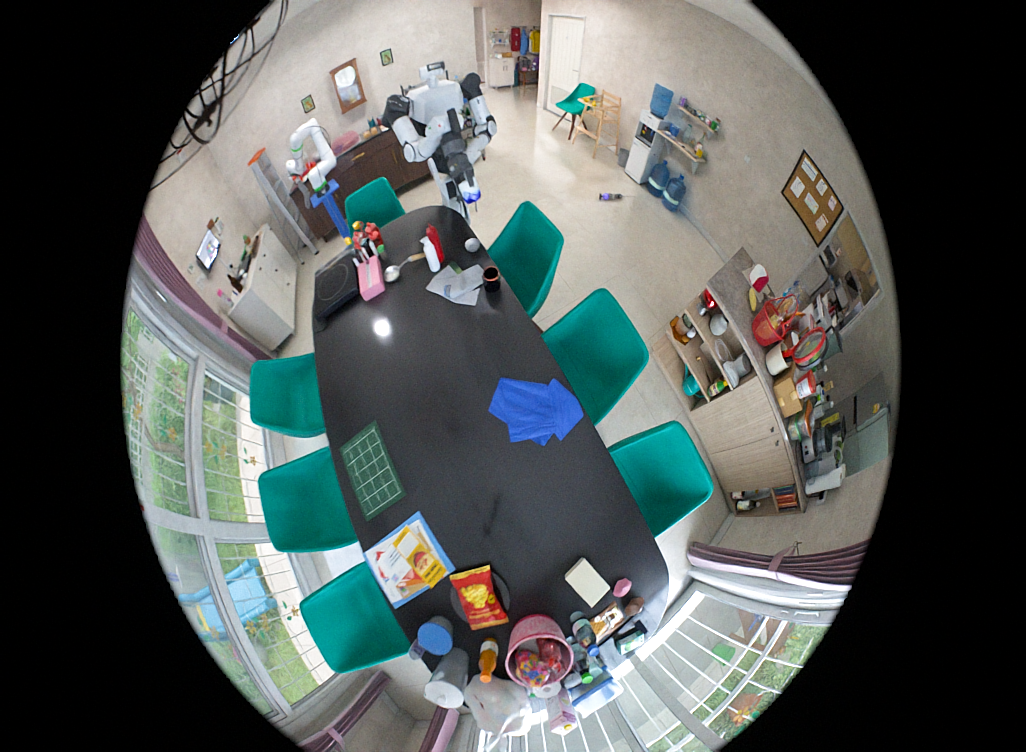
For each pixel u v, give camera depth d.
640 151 2.359
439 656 0.561
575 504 0.790
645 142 2.199
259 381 0.894
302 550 0.674
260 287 1.332
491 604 0.618
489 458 0.851
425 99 0.749
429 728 0.530
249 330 1.380
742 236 1.847
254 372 0.869
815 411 0.632
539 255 1.286
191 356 0.606
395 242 1.234
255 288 1.251
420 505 0.786
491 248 1.420
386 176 2.241
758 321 0.859
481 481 0.823
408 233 1.256
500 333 1.022
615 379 1.085
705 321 1.235
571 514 0.778
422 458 0.847
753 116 0.850
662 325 1.909
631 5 0.930
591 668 0.462
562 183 2.602
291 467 0.873
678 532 1.319
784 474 0.724
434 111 0.820
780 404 0.757
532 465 0.842
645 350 0.880
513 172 2.682
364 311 1.074
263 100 0.654
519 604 0.661
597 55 2.017
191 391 0.570
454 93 0.794
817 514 0.382
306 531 0.801
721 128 1.342
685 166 2.128
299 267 2.254
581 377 1.257
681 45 0.963
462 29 1.390
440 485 0.815
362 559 1.267
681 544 1.282
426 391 0.936
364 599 0.821
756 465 0.967
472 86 0.835
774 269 1.561
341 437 0.861
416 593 0.660
